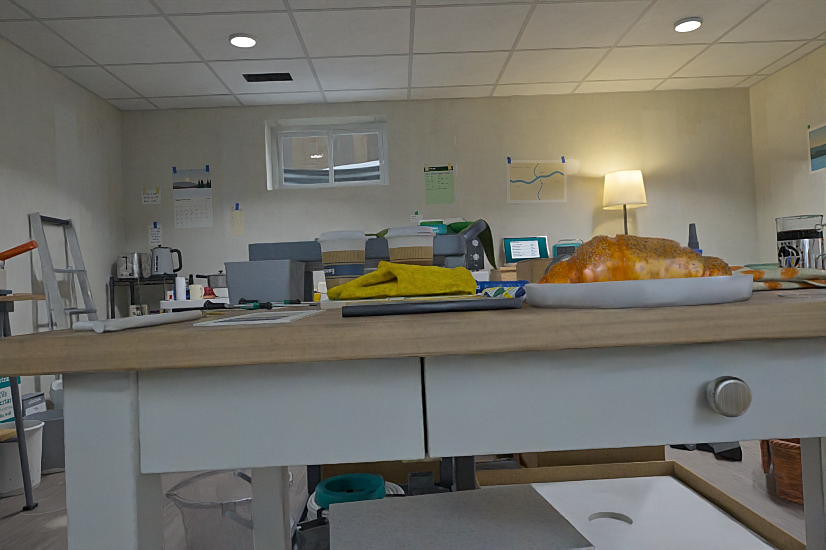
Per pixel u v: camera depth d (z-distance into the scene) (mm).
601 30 3345
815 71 3809
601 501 1643
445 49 3515
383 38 3318
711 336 449
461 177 4451
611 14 3145
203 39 3224
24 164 3225
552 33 3355
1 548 1892
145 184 4390
